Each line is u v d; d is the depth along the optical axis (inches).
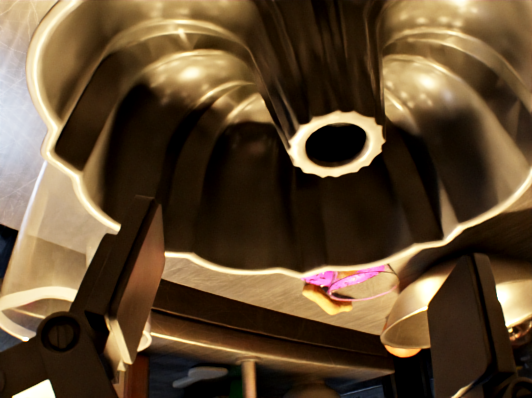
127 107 9.54
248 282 21.17
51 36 5.17
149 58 9.20
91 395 2.96
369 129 6.95
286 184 12.34
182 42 9.29
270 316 30.09
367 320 27.81
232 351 26.51
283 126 7.25
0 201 14.34
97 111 8.11
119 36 8.01
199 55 9.51
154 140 10.31
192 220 10.50
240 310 28.40
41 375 3.18
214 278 20.58
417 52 9.76
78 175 7.44
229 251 11.06
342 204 12.05
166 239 10.09
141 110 10.01
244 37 8.54
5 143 11.84
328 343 33.08
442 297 4.90
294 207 12.24
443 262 19.95
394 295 24.21
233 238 11.28
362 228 11.66
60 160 7.09
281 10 7.72
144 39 9.02
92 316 3.44
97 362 3.17
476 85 9.55
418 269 21.32
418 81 10.63
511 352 3.57
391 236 11.17
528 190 15.74
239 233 11.41
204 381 35.07
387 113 11.57
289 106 7.13
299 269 11.40
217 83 10.25
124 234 4.05
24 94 10.35
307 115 6.83
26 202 14.51
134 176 9.59
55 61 5.95
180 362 28.77
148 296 4.62
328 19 7.53
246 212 11.74
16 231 62.32
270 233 11.47
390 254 11.03
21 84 10.06
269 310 30.31
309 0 7.59
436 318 4.93
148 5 8.19
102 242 4.32
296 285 21.84
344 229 11.70
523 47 7.77
